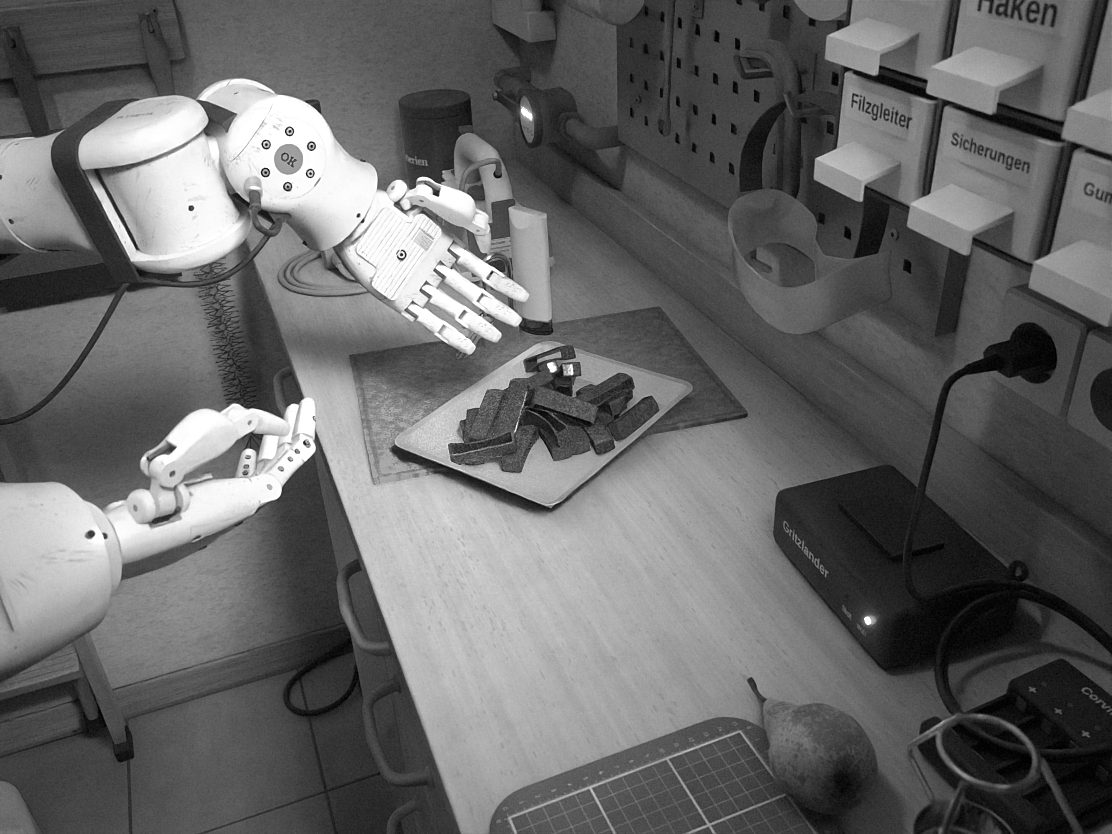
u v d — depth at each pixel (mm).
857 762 543
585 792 596
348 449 927
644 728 638
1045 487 725
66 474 1607
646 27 1094
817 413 940
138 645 1804
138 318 1530
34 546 494
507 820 583
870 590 661
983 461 760
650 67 1107
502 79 1480
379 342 1105
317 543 1836
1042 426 714
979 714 411
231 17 1383
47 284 1419
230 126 677
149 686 1843
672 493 846
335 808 1659
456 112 1413
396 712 1162
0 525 487
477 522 825
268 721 1821
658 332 1084
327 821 1639
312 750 1761
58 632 496
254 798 1684
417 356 1065
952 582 661
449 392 998
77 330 1507
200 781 1719
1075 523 694
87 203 676
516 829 578
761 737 624
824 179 582
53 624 491
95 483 1631
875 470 770
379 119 1517
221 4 1371
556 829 577
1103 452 670
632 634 709
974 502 772
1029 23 455
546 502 805
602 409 925
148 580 1749
